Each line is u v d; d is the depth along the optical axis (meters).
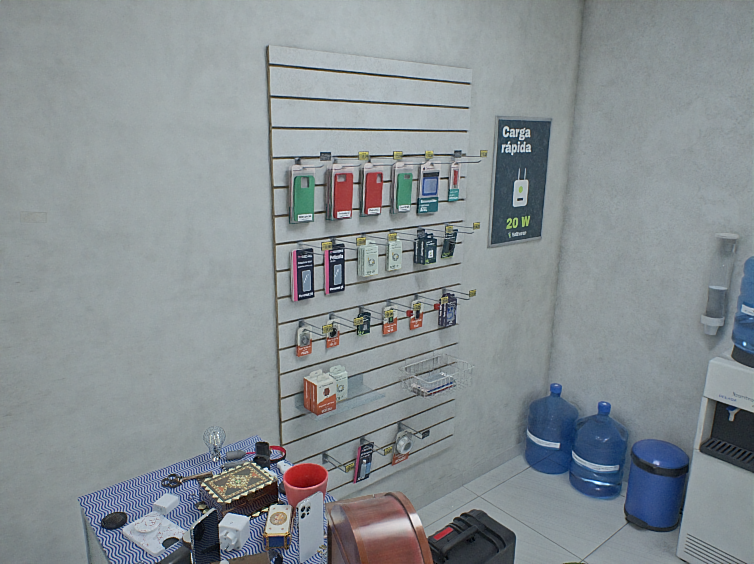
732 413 2.356
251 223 1.976
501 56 2.605
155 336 1.841
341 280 2.241
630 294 2.971
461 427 2.994
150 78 1.672
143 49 1.644
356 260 2.286
